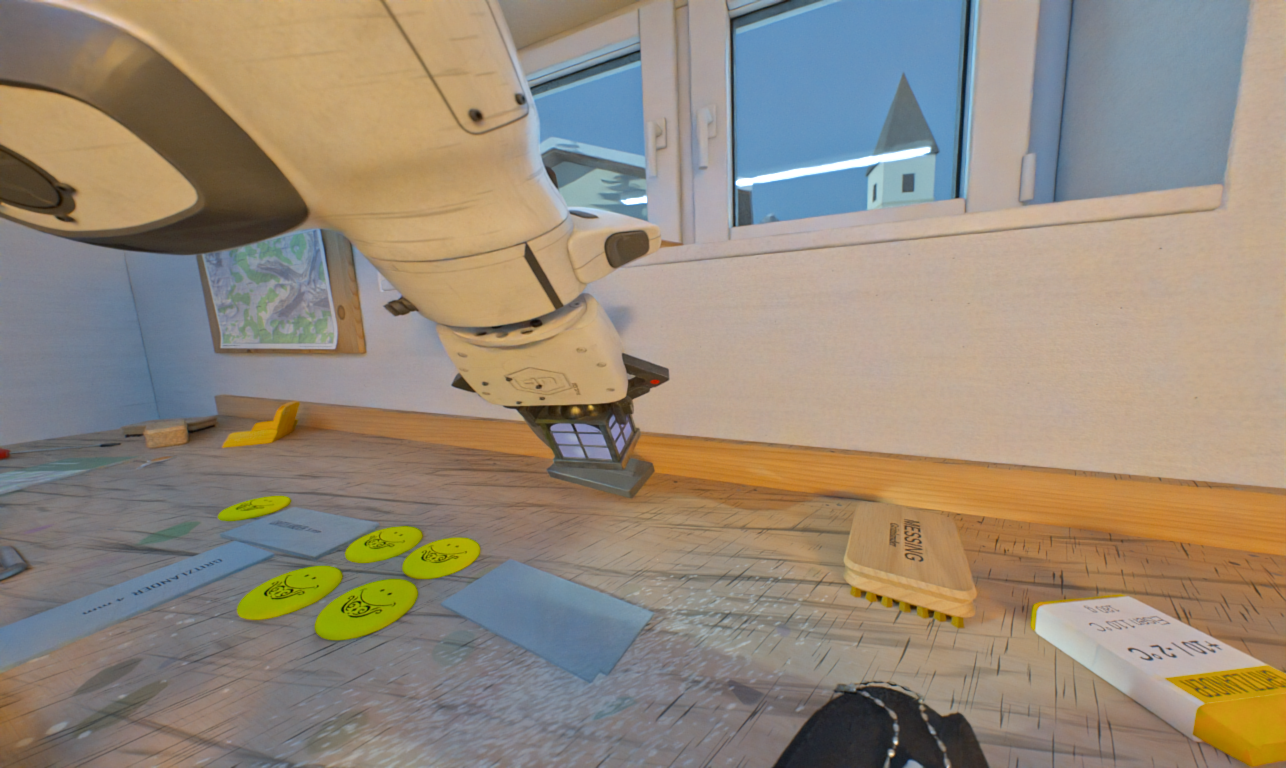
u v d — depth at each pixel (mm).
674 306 499
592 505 423
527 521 390
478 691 205
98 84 87
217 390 1038
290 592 280
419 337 697
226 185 108
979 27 520
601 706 195
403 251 138
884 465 406
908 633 237
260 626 255
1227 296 313
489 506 426
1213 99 316
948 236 382
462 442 654
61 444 735
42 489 507
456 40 98
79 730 189
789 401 459
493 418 642
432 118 105
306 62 89
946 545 283
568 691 203
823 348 437
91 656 233
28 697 207
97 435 802
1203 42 326
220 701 202
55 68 84
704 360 493
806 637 235
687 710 192
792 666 215
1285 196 295
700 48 660
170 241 126
